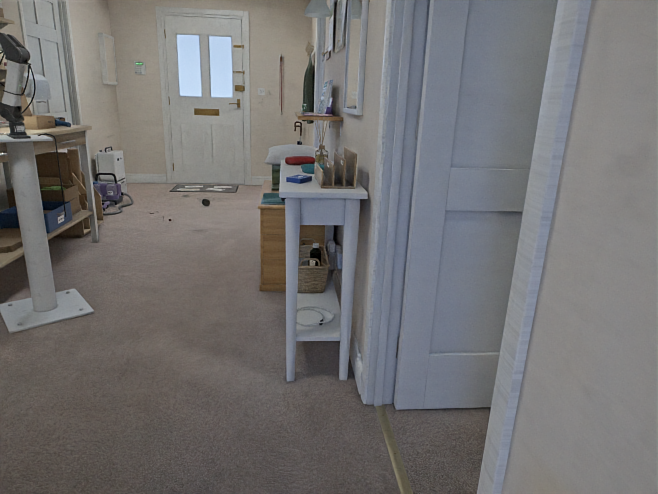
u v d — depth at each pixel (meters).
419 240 1.546
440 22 1.350
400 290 1.644
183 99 5.812
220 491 1.361
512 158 1.504
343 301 1.813
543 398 0.573
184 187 5.838
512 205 1.538
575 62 0.506
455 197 1.513
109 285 2.790
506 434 0.649
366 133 1.822
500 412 0.655
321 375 1.954
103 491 1.346
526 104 1.456
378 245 1.586
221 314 2.470
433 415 1.728
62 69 4.447
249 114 5.919
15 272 2.936
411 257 1.562
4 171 3.366
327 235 2.563
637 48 0.424
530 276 0.580
